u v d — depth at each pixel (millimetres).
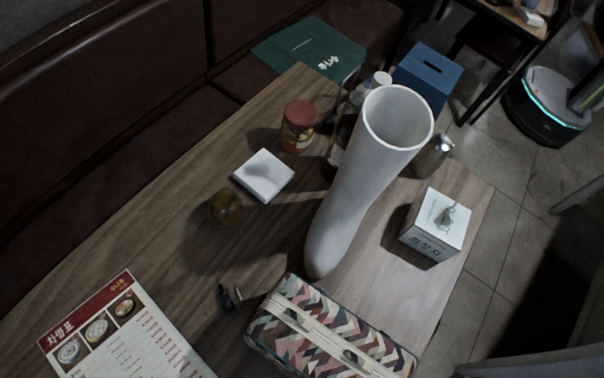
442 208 718
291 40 1469
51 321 558
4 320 539
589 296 1364
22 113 672
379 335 499
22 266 832
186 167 761
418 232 697
